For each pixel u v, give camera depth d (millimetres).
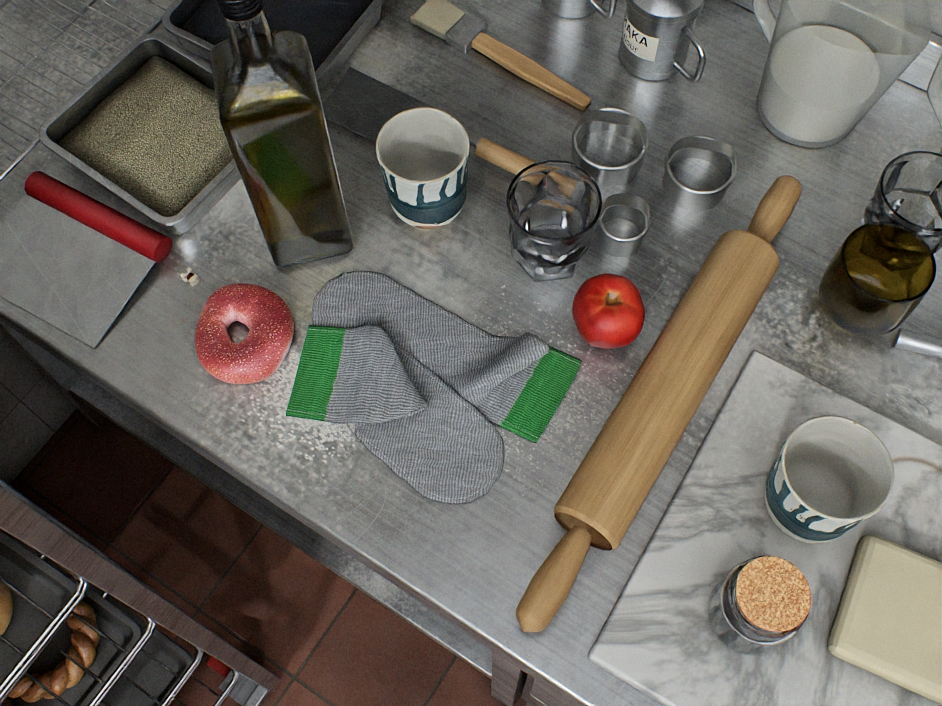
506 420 860
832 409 850
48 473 1786
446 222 917
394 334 895
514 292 916
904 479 824
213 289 919
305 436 859
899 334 881
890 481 721
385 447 850
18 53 1036
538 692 1190
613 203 886
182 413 868
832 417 740
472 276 924
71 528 1744
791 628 695
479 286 919
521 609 759
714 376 841
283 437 858
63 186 939
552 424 862
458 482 837
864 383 877
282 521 1564
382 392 853
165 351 893
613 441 798
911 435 840
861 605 760
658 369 823
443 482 837
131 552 1726
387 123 875
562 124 995
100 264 920
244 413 868
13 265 925
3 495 654
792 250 934
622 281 859
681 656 765
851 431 748
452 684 1632
